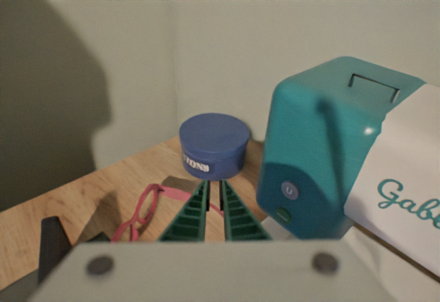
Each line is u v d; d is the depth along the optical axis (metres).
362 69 0.227
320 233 0.228
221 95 0.685
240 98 0.639
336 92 0.189
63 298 0.054
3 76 0.527
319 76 0.210
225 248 0.071
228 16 0.568
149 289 0.056
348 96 0.185
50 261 0.291
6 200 0.640
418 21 0.344
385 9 0.364
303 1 0.440
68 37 0.570
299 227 0.243
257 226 0.119
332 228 0.221
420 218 0.165
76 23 0.568
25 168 0.635
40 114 0.603
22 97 0.564
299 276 0.061
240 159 0.527
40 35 0.536
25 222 0.433
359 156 0.176
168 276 0.060
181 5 0.663
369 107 0.174
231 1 0.547
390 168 0.167
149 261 0.065
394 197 0.172
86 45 0.601
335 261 0.063
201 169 0.512
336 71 0.220
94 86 0.655
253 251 0.069
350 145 0.176
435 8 0.327
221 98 0.690
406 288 0.304
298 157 0.212
